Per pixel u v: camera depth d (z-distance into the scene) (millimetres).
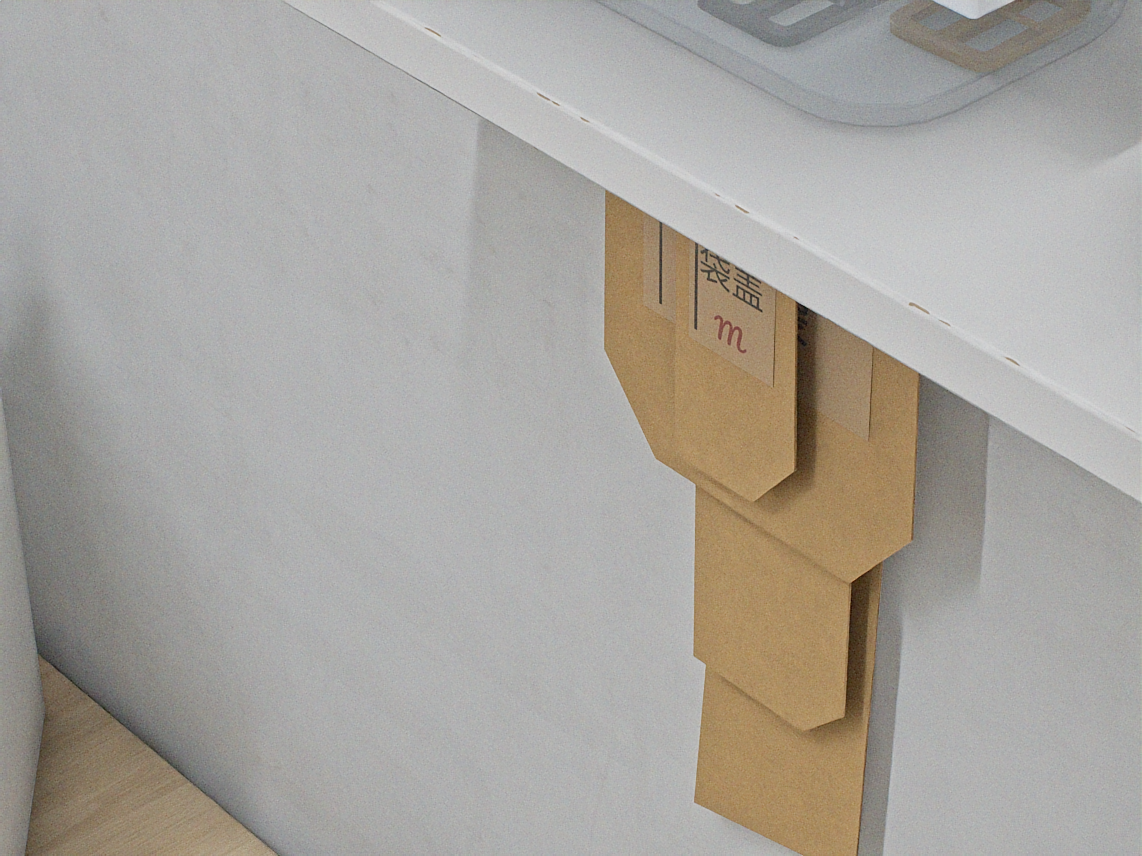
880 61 935
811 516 1191
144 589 1724
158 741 1789
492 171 1324
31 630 1741
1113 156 894
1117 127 906
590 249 1295
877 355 1125
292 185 1446
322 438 1516
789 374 1148
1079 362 817
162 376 1612
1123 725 1165
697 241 896
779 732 1303
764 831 1340
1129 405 803
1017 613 1185
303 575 1584
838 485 1171
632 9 960
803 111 910
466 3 964
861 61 935
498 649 1473
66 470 1738
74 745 1760
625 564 1367
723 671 1295
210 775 1756
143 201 1555
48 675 1806
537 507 1401
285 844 1721
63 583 1799
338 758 1635
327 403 1500
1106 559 1136
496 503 1424
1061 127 906
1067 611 1164
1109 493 1121
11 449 1780
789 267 870
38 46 1572
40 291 1676
